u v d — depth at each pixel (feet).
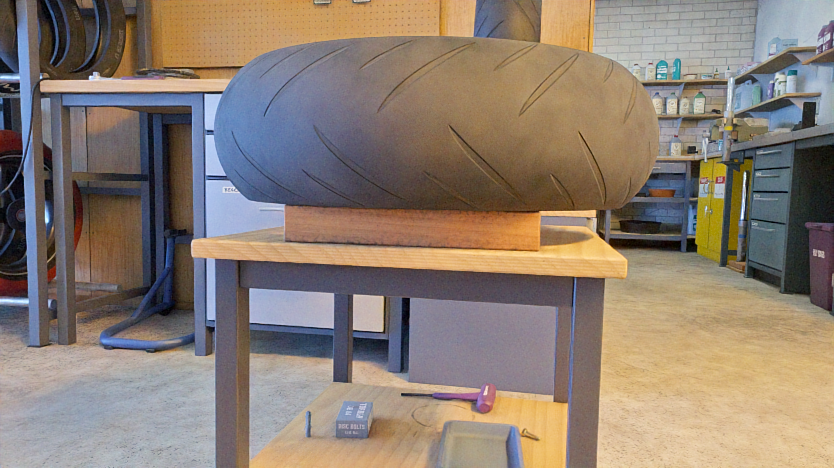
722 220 14.842
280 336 7.057
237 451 2.390
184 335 7.026
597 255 2.035
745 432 4.569
